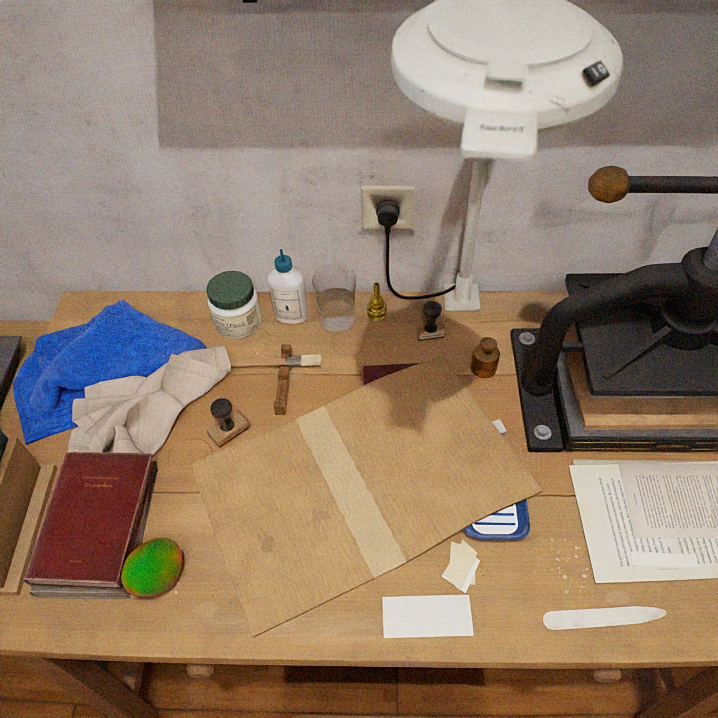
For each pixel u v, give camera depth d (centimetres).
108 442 98.6
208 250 116.2
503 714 148.8
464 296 116.0
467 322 115.3
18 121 97.0
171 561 84.3
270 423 103.5
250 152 100.7
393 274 119.8
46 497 95.8
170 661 84.4
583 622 84.2
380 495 95.1
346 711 149.9
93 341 108.0
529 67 42.6
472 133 40.7
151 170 103.6
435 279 120.6
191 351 106.6
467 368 109.2
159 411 101.7
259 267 119.1
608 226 110.6
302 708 150.4
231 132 98.1
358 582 87.7
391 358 110.8
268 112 95.5
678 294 86.0
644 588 87.0
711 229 110.6
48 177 104.8
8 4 83.4
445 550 90.6
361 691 152.3
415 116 95.6
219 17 85.1
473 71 42.5
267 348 112.6
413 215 108.4
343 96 93.4
